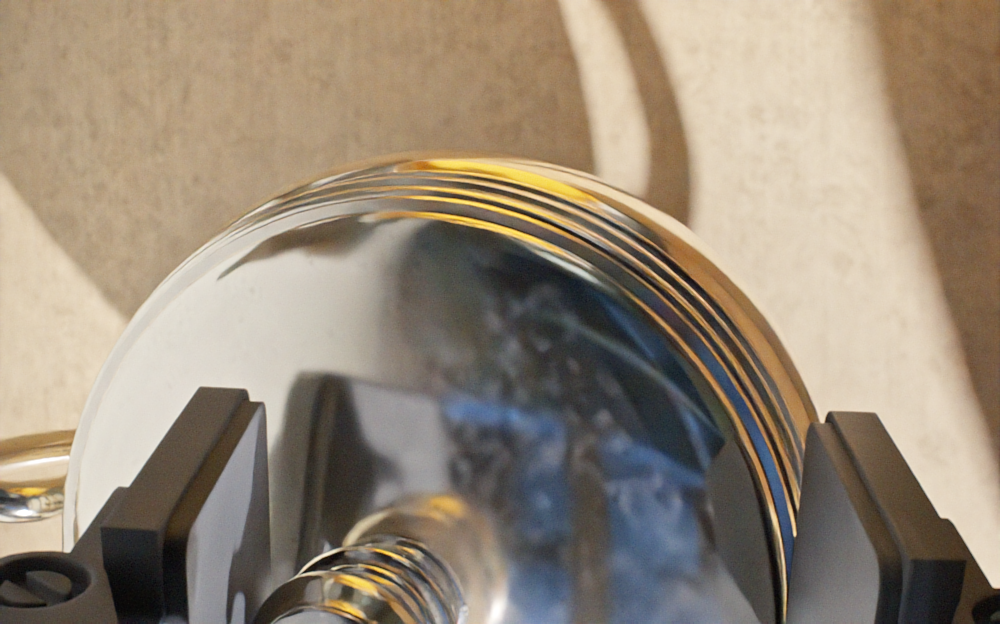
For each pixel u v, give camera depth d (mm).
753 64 229
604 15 233
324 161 247
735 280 177
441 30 240
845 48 226
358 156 245
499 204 164
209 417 142
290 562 167
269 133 248
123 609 118
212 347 168
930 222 226
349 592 142
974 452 228
